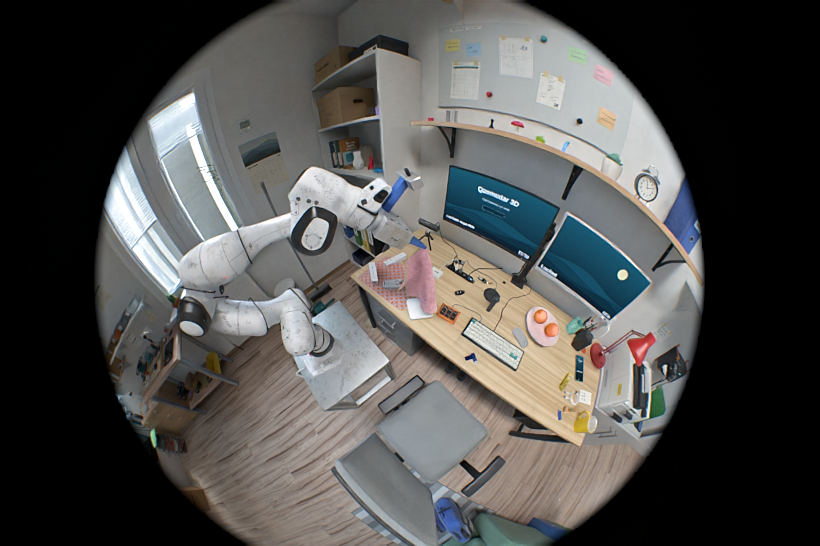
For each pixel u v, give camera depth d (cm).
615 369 36.6
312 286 183.8
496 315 77.6
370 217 34.0
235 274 26.3
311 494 52.5
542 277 79.3
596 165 28.7
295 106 69.8
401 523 13.9
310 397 110.9
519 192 54.4
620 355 37.5
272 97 53.3
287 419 95.1
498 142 56.1
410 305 81.3
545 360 58.7
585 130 23.2
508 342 65.6
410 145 79.8
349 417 102.8
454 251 109.3
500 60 24.1
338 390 64.0
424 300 68.3
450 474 69.5
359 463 29.9
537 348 63.4
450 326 75.7
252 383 110.4
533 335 66.3
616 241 35.6
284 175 100.3
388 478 31.8
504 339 66.8
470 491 30.5
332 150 108.1
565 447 56.9
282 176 99.6
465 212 80.6
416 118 69.5
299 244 29.4
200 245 20.0
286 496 44.7
